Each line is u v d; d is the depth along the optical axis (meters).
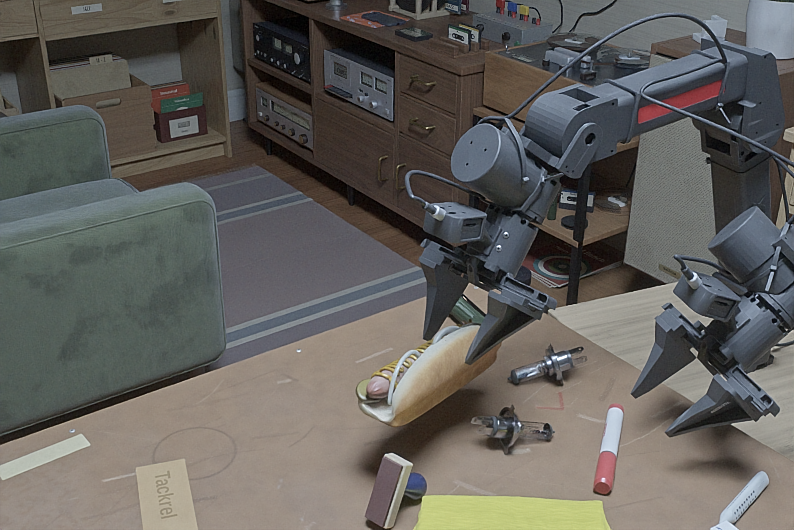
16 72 3.854
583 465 1.000
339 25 3.311
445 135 3.003
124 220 2.174
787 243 0.939
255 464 0.997
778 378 1.293
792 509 0.945
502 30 3.048
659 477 0.985
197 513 0.932
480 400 1.099
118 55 4.102
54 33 3.502
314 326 2.900
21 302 2.087
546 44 2.894
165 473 0.982
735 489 0.970
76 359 2.220
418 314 1.266
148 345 2.313
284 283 3.133
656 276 2.639
